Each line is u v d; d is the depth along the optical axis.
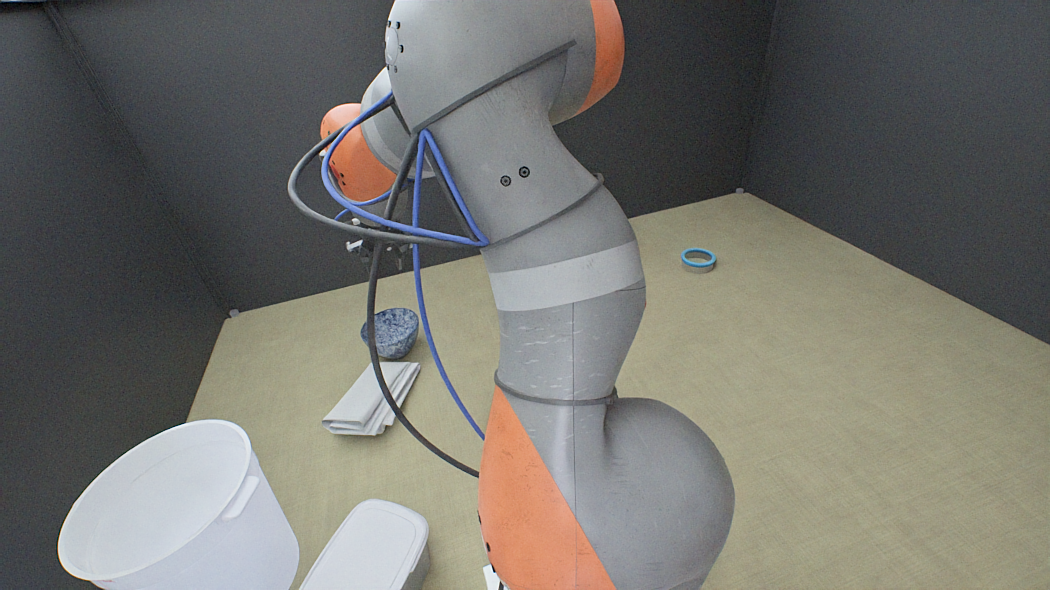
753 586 0.690
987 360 0.990
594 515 0.356
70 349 0.802
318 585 0.661
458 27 0.310
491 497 0.387
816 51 1.359
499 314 0.406
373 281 0.382
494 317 1.294
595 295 0.354
